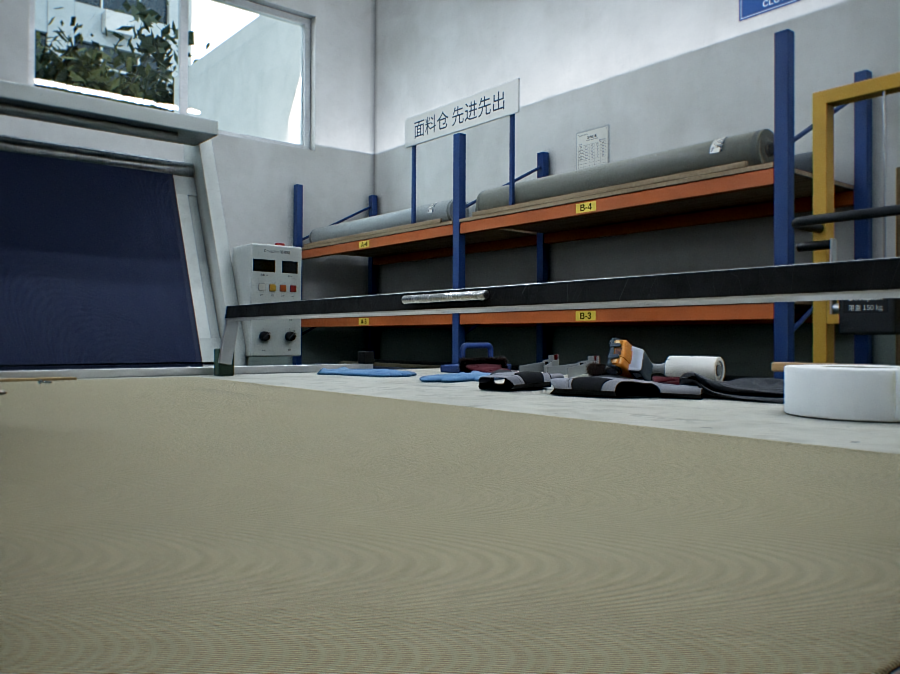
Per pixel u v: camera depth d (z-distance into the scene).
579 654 0.201
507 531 0.328
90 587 0.252
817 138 2.191
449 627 0.219
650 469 0.487
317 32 5.460
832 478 0.458
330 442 0.605
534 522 0.345
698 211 3.544
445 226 4.010
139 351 2.825
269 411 0.856
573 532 0.327
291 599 0.242
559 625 0.221
